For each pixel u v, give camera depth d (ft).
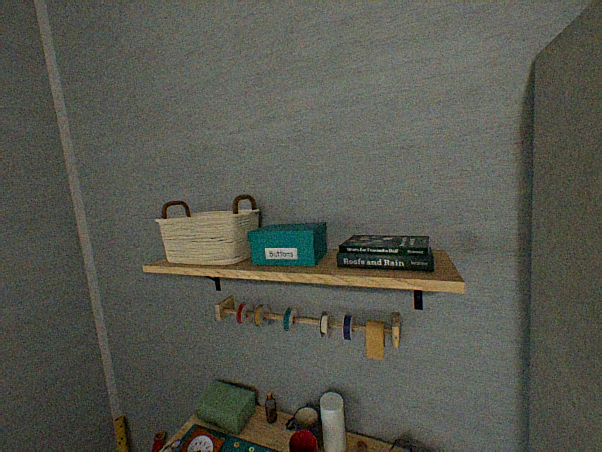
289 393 3.055
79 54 3.677
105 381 4.356
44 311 3.663
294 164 2.626
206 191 3.124
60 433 3.787
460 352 2.261
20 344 3.431
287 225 2.431
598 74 1.212
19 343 3.422
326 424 2.485
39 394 3.588
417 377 2.438
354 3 2.207
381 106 2.235
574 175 1.404
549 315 1.709
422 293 2.316
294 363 2.967
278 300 2.934
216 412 2.900
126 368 4.310
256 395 3.263
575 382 1.470
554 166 1.585
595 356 1.303
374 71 2.218
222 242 2.276
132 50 3.274
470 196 2.071
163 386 3.985
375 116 2.265
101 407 4.289
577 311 1.425
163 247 3.557
